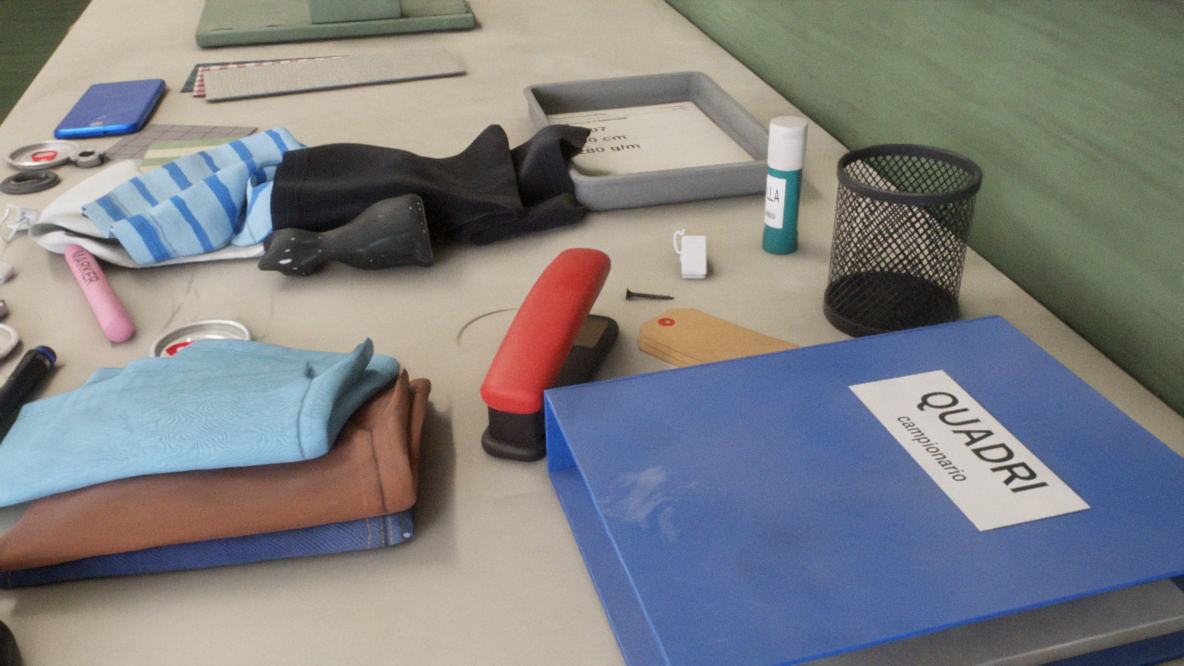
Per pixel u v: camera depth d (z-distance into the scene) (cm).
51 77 116.4
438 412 59.8
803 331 66.8
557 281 60.4
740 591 40.2
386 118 103.2
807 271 73.9
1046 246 69.1
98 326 69.0
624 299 70.9
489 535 50.9
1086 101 63.6
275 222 75.3
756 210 82.9
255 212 76.6
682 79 104.1
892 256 75.6
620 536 43.0
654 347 65.1
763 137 89.2
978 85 74.3
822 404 50.8
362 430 54.2
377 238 72.6
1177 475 45.8
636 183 82.3
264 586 48.2
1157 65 57.7
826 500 44.7
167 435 52.1
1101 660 43.3
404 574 48.7
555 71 115.5
